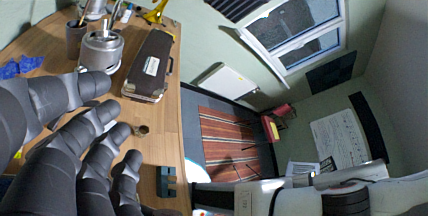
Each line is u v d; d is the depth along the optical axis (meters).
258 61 1.193
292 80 1.536
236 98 1.806
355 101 1.317
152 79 0.295
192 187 0.845
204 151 1.391
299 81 1.553
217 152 1.514
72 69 0.191
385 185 0.092
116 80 0.279
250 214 0.226
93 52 0.149
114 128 0.097
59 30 0.152
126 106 0.282
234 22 0.702
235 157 1.703
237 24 0.746
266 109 2.508
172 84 0.412
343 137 1.485
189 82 1.474
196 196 0.796
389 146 0.801
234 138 1.842
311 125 1.992
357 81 1.269
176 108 0.388
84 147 0.051
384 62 0.552
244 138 2.023
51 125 0.137
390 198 0.071
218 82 1.403
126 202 0.068
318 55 1.052
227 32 0.828
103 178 0.065
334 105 1.660
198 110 1.570
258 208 0.224
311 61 1.149
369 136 1.106
